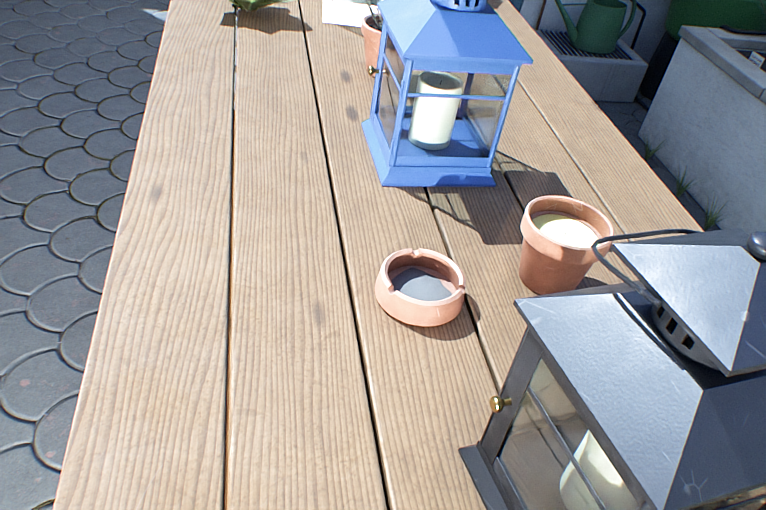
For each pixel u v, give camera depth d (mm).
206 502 556
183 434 602
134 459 577
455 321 767
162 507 547
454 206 950
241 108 1084
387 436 632
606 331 447
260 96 1125
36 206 1973
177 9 1368
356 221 890
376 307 767
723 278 392
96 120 2392
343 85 1203
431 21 848
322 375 678
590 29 3012
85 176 2123
